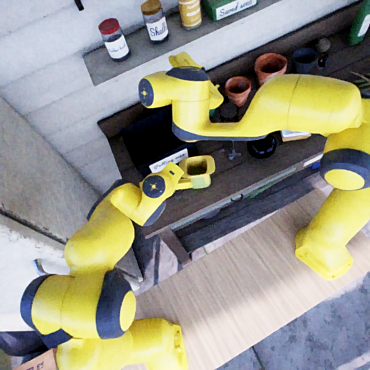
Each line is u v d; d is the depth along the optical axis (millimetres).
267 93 522
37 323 470
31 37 946
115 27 886
